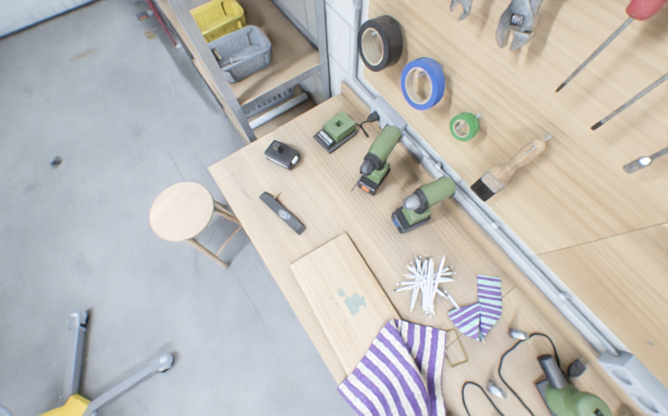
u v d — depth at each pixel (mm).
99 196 1968
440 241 923
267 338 1628
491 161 635
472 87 564
